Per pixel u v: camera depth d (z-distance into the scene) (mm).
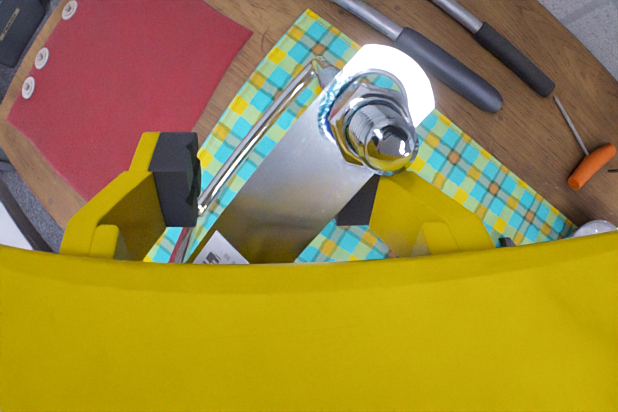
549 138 542
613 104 591
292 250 83
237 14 430
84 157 356
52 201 337
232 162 207
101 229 58
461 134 498
